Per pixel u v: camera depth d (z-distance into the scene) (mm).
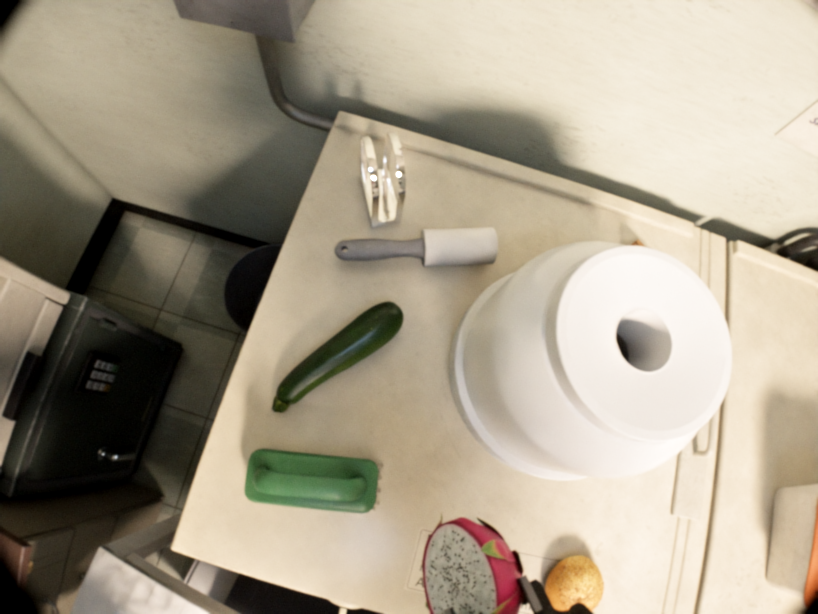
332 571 488
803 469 593
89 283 1494
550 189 670
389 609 482
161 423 1392
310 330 569
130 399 1174
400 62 625
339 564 491
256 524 493
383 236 621
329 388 550
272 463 478
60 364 850
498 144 738
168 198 1367
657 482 563
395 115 737
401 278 606
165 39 683
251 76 730
